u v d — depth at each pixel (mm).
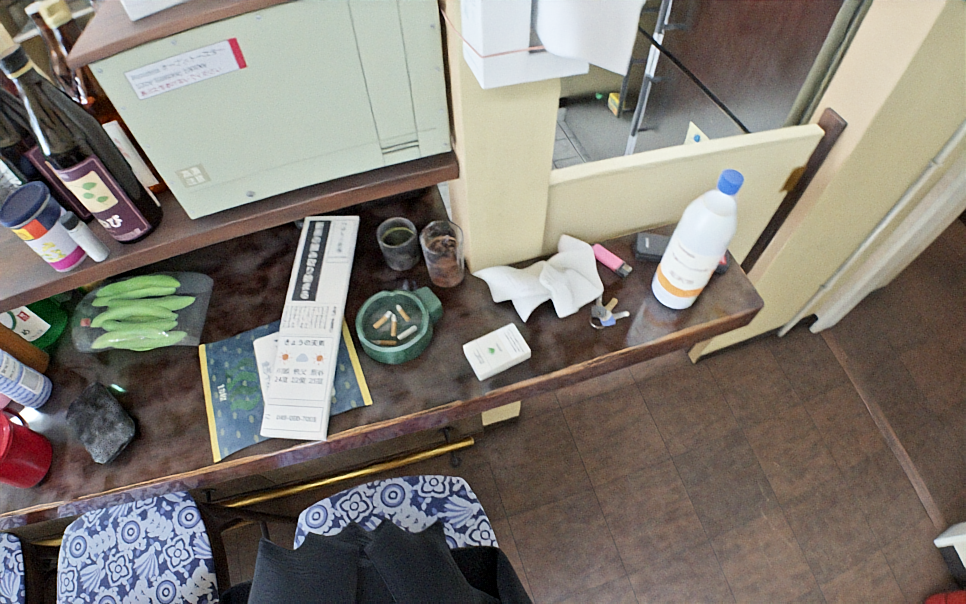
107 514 872
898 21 654
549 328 766
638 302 787
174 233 598
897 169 978
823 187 958
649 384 1712
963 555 1200
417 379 725
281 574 442
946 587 1227
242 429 677
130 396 716
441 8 487
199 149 507
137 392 719
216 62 432
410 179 642
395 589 446
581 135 2228
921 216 1191
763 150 864
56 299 815
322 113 526
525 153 636
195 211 577
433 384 720
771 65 1019
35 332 732
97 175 490
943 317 1808
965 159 1009
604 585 1356
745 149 847
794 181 990
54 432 679
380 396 712
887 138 851
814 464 1512
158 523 864
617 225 940
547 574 1383
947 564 1264
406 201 925
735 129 1223
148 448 668
